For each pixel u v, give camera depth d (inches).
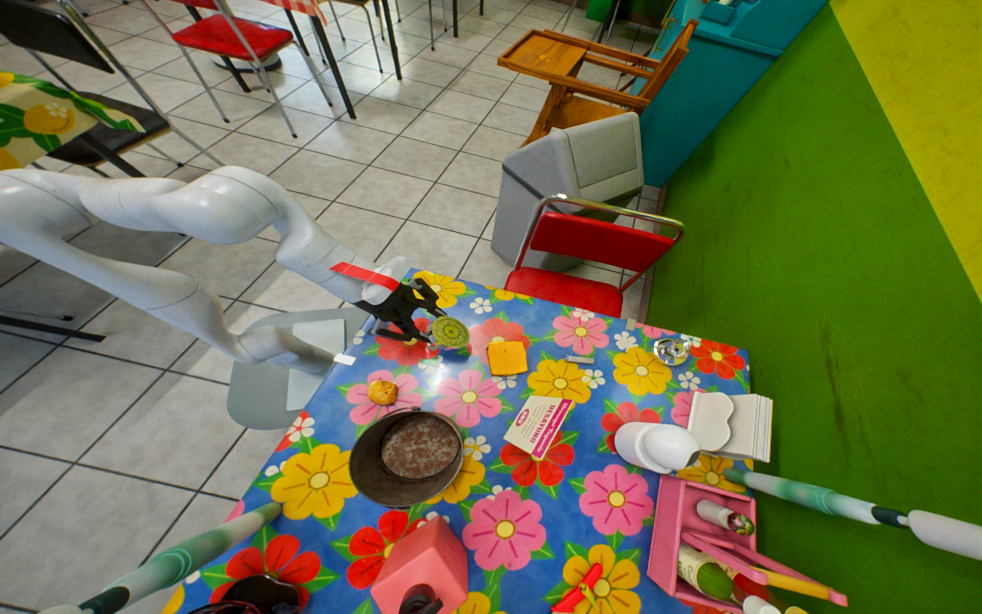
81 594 34.10
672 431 17.71
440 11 114.60
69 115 33.69
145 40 82.48
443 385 22.51
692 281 48.23
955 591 14.65
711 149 61.93
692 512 20.52
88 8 85.83
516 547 18.55
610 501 20.40
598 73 108.28
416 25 106.93
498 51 106.03
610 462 21.55
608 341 26.09
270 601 15.50
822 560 19.71
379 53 95.14
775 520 23.23
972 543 11.20
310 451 19.46
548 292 40.86
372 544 17.72
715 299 40.96
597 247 33.95
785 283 31.30
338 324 40.67
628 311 61.99
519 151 38.45
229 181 11.58
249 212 11.84
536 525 19.22
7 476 37.87
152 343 47.24
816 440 22.83
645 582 18.60
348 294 15.62
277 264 56.42
